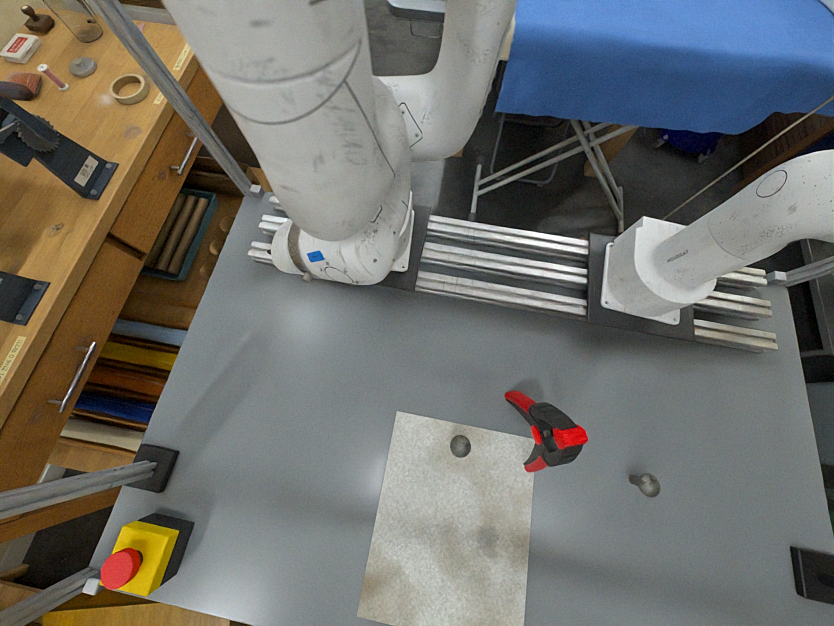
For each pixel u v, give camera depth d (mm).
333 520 462
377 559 445
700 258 391
